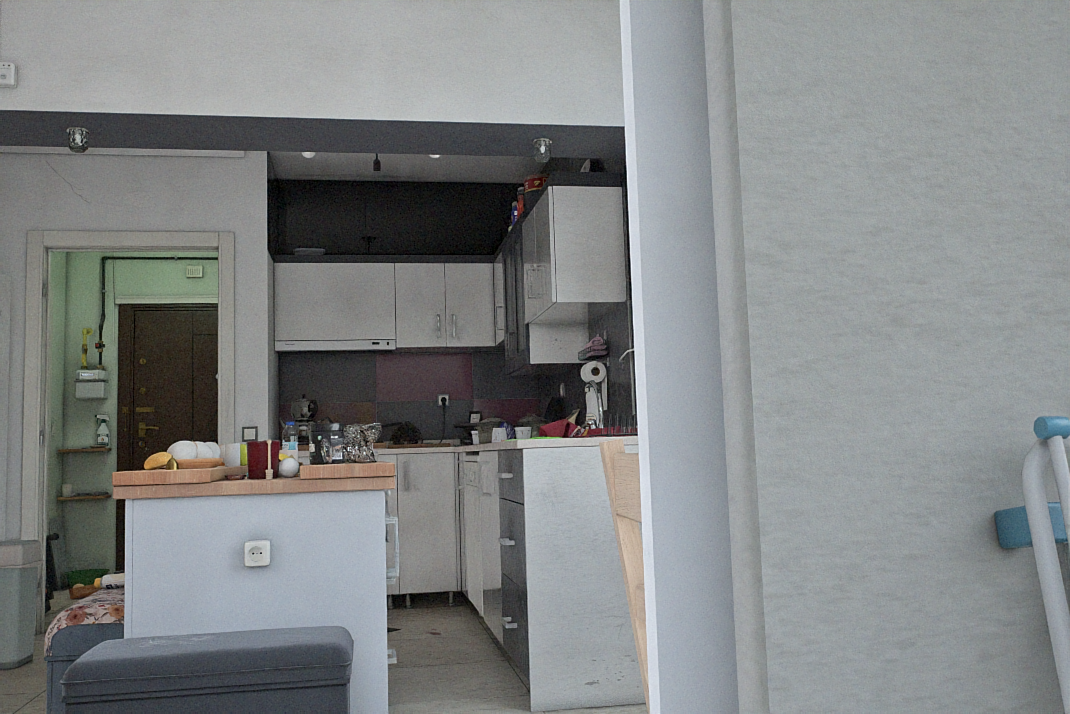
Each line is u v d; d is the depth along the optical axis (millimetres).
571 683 3259
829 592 598
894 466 614
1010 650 614
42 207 5227
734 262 629
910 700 600
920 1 653
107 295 7298
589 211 4238
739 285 621
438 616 5188
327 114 3528
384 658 2553
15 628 4197
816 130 630
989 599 616
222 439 5244
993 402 631
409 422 6131
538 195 4577
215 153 5396
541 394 6224
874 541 607
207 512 2518
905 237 632
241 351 5322
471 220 6333
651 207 658
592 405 4251
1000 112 654
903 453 616
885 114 639
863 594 602
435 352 6205
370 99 3561
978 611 614
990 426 628
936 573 611
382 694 2543
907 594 607
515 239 5133
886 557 607
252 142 3764
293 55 3530
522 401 6267
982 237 642
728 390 643
